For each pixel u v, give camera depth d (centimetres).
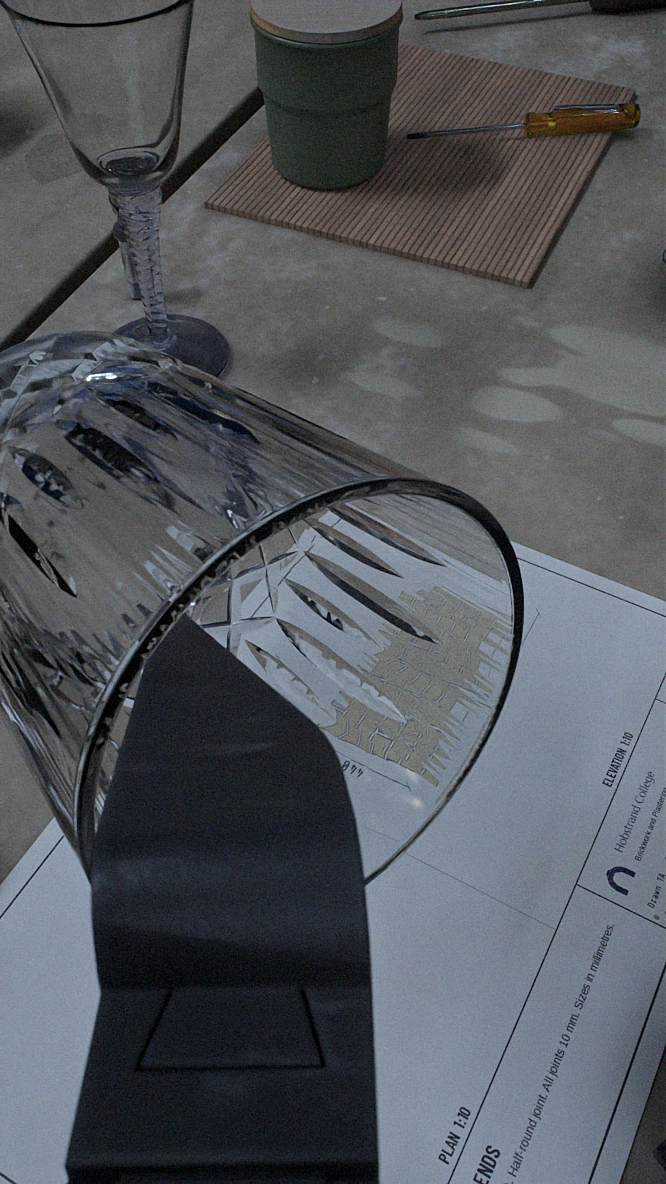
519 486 45.3
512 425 47.8
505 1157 28.7
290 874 7.1
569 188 60.0
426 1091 29.8
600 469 46.0
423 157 62.3
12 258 56.4
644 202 59.8
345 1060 6.6
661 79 69.3
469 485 45.4
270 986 7.1
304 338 51.9
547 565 42.3
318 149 57.5
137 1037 6.8
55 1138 29.1
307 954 7.0
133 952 7.0
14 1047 30.6
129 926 7.0
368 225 57.7
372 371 50.3
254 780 8.2
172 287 54.7
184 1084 6.5
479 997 31.5
